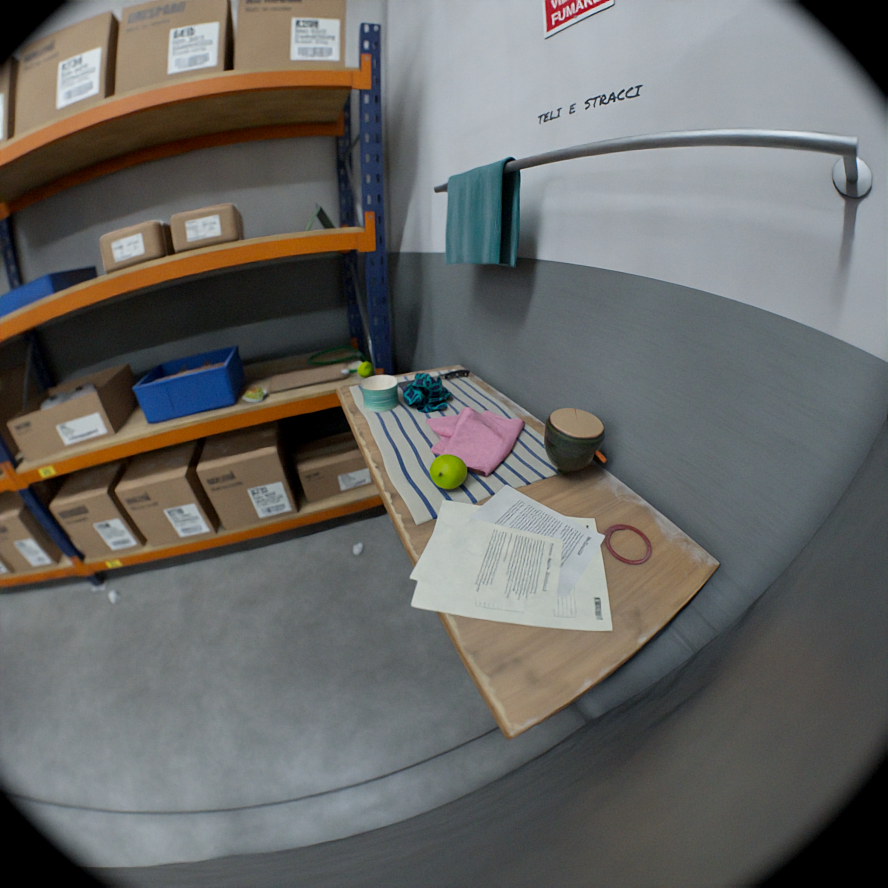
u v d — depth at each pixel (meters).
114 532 1.085
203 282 1.292
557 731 0.799
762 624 0.217
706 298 0.370
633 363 0.533
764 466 0.333
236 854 0.382
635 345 0.519
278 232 1.337
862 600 0.070
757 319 0.305
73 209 0.790
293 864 0.246
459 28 0.571
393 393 0.866
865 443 0.189
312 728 0.816
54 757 0.373
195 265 0.825
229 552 1.469
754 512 0.352
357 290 1.474
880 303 0.143
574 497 0.581
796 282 0.239
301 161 1.201
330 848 0.365
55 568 0.962
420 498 0.589
